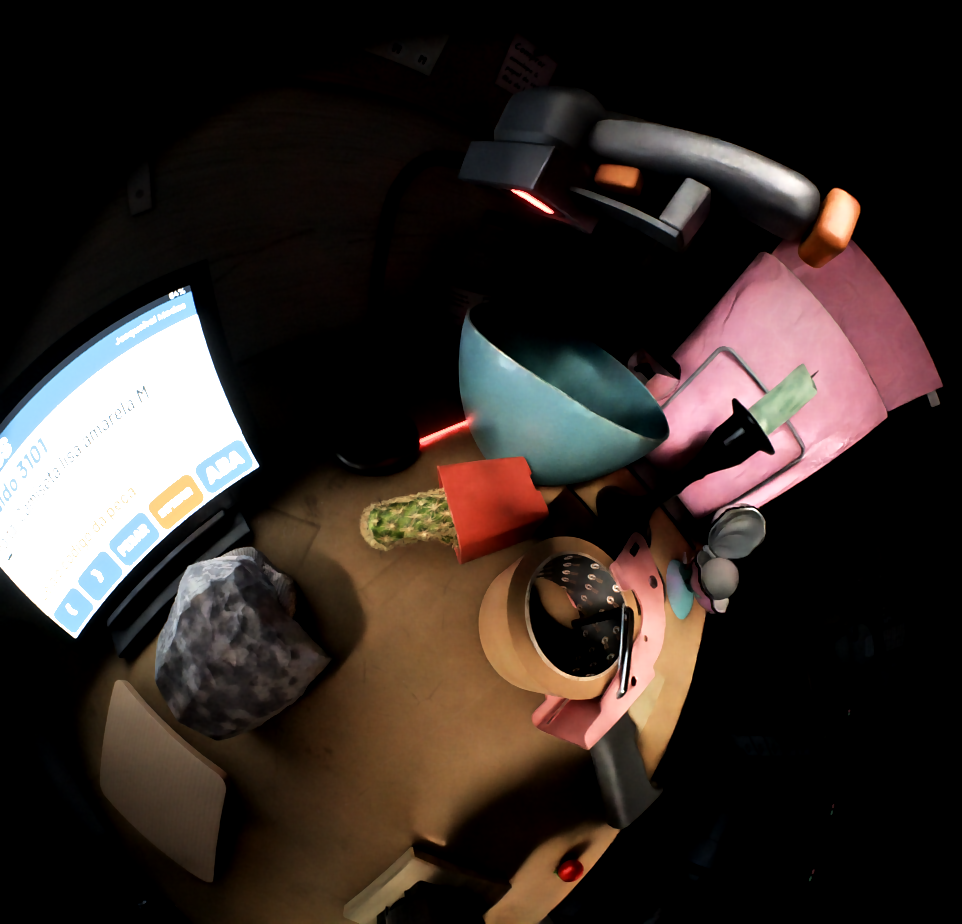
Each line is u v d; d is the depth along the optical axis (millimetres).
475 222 192
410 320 299
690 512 344
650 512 236
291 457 169
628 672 112
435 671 143
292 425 181
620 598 150
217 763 60
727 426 138
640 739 158
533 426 132
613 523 250
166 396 61
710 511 308
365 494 179
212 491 108
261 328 157
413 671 138
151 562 77
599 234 293
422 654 145
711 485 289
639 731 161
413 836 83
